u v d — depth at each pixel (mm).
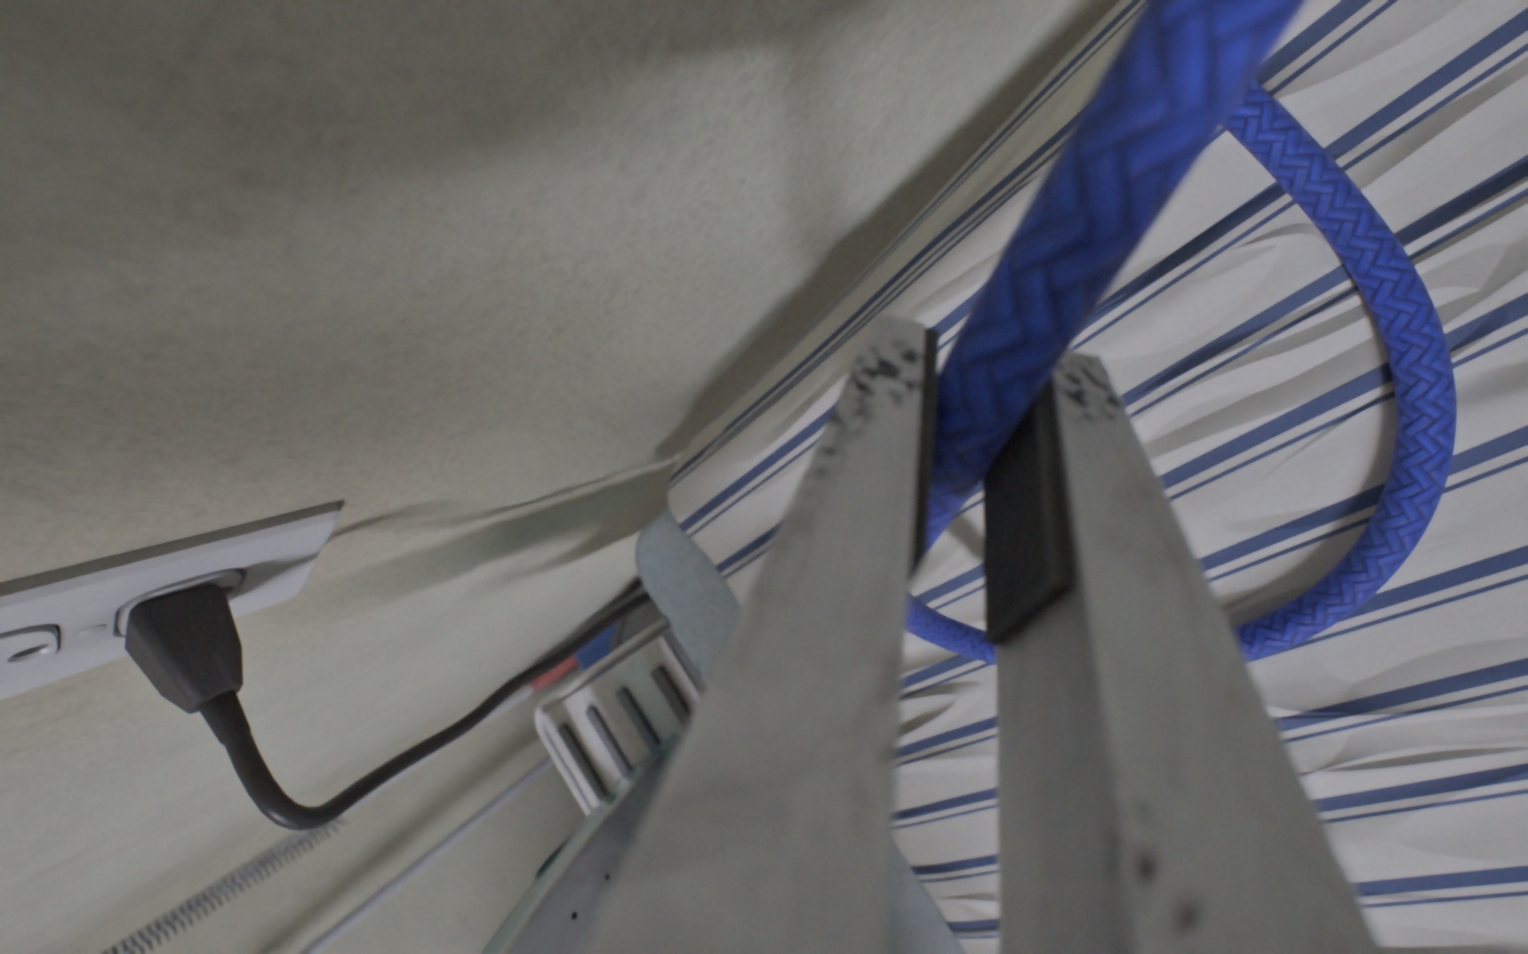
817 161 188
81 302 92
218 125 82
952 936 281
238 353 118
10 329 89
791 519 50
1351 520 170
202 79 77
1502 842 169
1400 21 141
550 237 144
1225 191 166
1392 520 158
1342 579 167
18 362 94
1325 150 155
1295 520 177
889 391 61
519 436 235
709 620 316
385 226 113
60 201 79
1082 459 57
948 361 63
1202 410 182
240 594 198
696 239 185
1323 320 163
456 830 1247
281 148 90
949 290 203
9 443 105
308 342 127
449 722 1406
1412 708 173
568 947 247
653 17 108
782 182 186
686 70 124
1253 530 183
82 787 287
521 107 108
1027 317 54
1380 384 161
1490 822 170
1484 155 142
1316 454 171
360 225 109
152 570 156
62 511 126
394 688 583
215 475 146
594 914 261
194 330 108
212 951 984
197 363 114
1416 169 148
